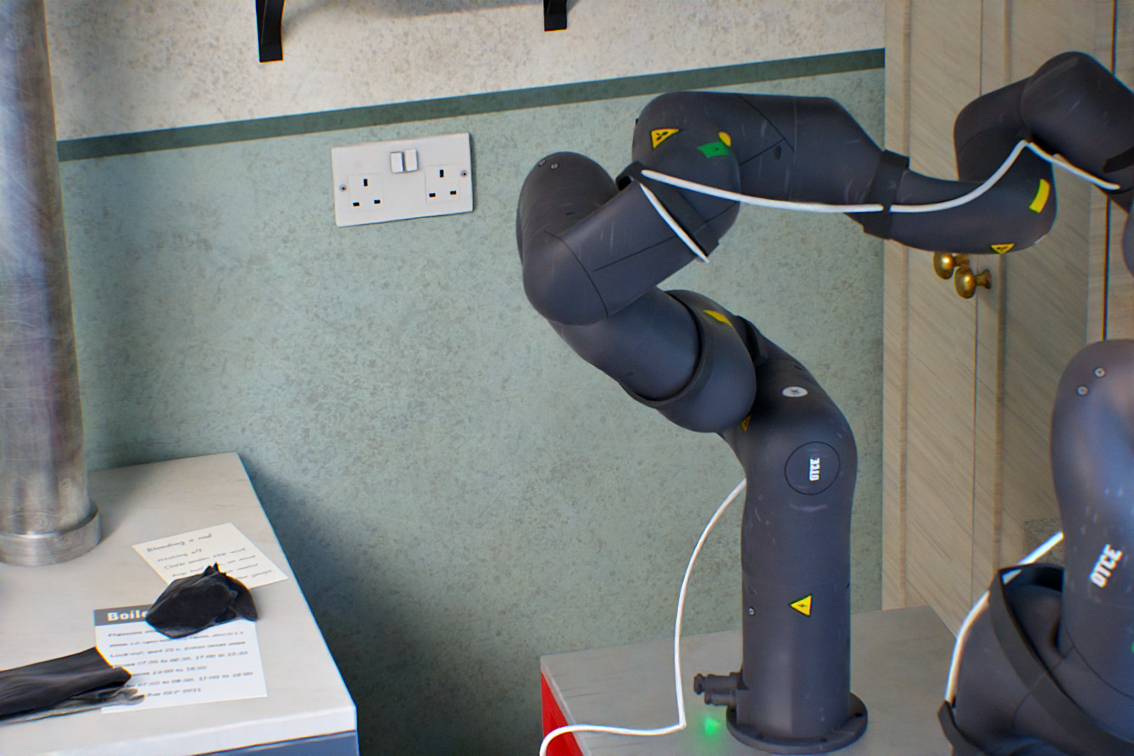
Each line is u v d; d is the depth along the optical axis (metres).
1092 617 2.135
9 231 3.139
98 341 3.444
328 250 3.474
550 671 3.070
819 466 2.813
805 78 3.547
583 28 3.461
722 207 2.602
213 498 3.397
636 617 3.728
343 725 2.975
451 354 3.553
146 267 3.428
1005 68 3.228
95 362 3.451
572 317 2.656
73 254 3.403
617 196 2.610
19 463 3.229
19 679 3.007
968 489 3.468
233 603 3.124
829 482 2.825
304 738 2.972
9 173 3.119
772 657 2.895
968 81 3.320
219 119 3.392
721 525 3.714
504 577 3.666
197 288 3.451
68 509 3.262
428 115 3.450
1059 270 3.174
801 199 2.678
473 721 3.720
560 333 2.774
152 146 3.384
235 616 3.133
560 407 3.610
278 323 3.489
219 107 3.388
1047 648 2.181
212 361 3.485
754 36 3.514
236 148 3.408
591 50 3.472
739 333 2.909
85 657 3.073
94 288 3.422
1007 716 2.219
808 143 2.647
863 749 2.915
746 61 3.522
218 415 3.508
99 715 2.971
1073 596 2.146
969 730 2.250
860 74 3.562
